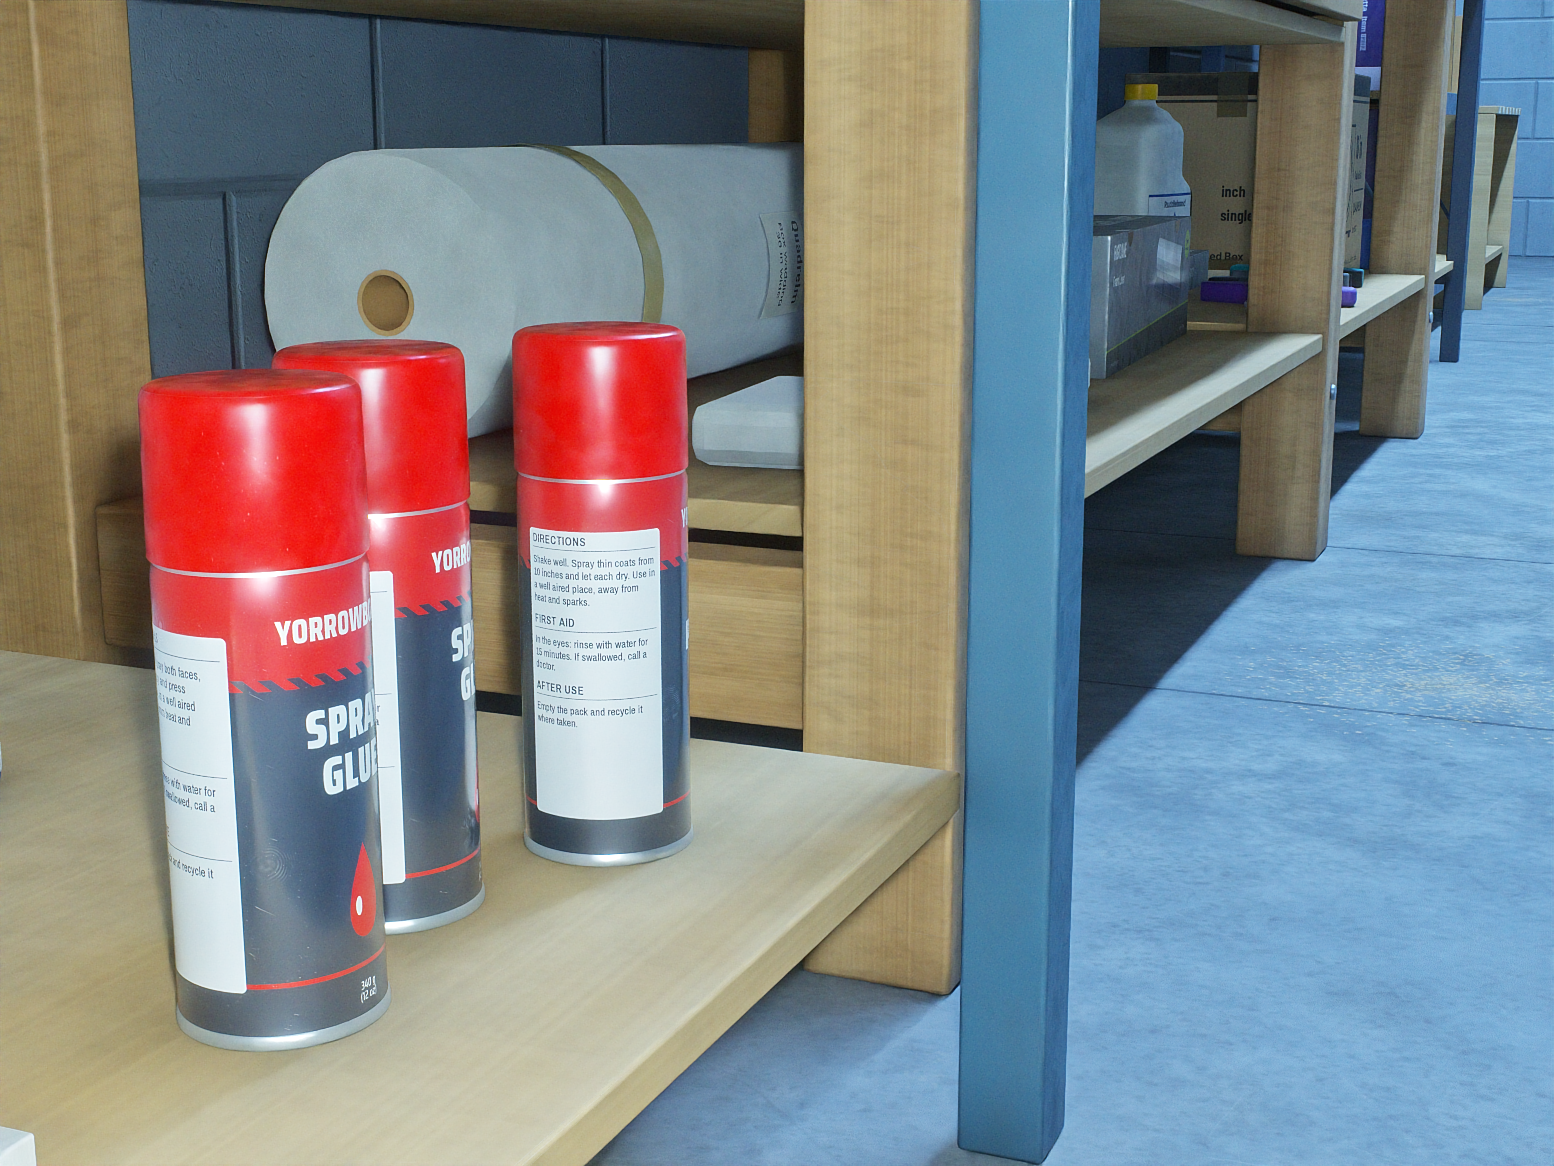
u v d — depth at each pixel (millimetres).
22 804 838
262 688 589
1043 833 869
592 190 1422
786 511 1156
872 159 1002
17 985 660
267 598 584
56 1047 616
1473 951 1137
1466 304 5142
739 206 1623
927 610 1038
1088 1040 1027
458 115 1825
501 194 1310
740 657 1109
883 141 998
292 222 1337
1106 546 2242
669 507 750
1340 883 1240
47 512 1262
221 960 609
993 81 814
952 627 1035
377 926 632
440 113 1798
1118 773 1453
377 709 684
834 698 1069
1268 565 2142
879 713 1060
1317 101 2066
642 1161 908
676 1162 907
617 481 737
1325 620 1902
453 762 703
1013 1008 891
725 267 1575
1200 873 1257
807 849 783
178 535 583
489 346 1298
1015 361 833
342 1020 621
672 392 743
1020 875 877
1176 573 2105
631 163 1523
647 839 768
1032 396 833
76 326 1246
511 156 1393
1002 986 891
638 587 747
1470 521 2379
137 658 1322
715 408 1278
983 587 858
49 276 1225
